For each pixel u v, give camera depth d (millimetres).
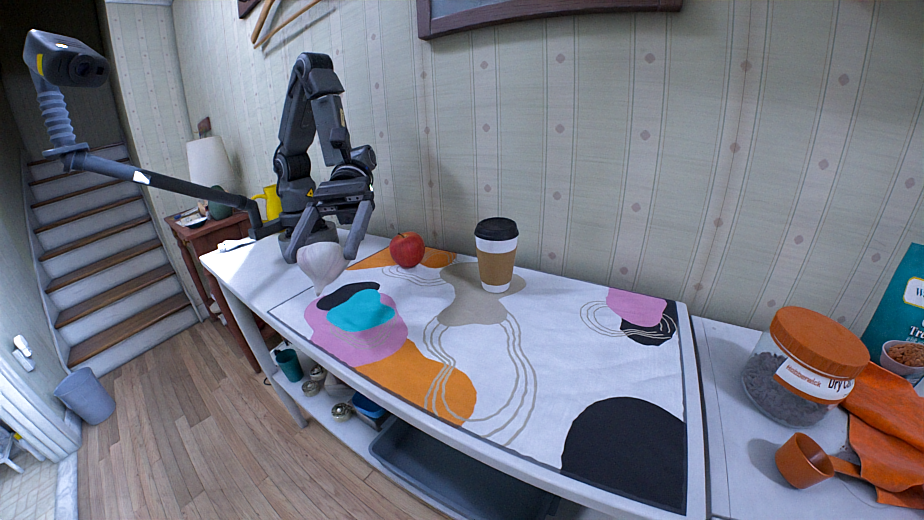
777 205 281
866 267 224
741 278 343
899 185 173
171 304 1551
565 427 239
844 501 118
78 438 725
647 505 162
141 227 1663
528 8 333
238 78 851
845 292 250
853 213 219
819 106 206
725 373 282
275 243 722
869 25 137
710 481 178
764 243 307
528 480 208
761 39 216
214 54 901
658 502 161
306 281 518
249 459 867
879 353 189
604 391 270
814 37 179
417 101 523
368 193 393
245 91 853
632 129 359
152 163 1247
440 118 515
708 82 276
